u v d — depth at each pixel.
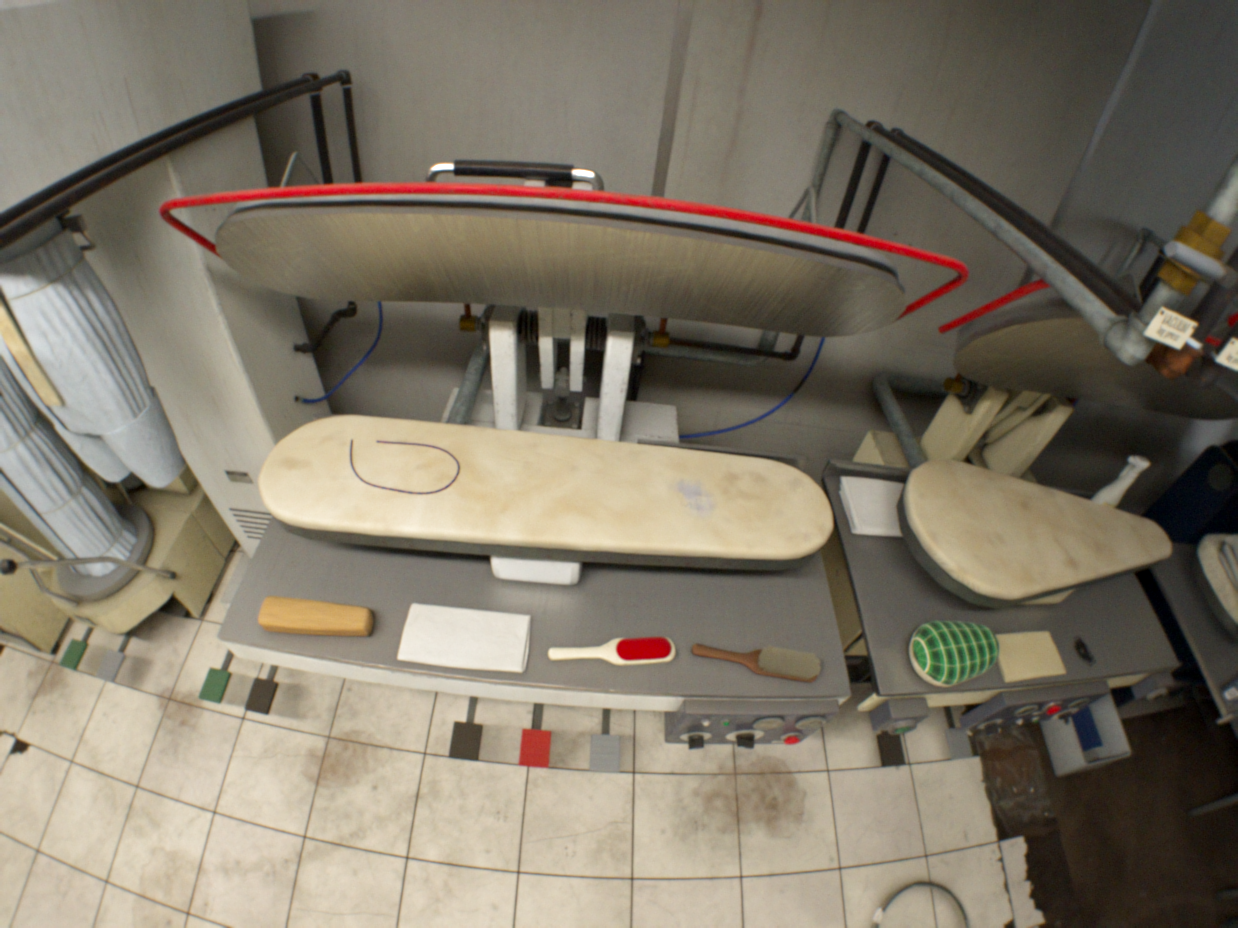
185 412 1.197
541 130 1.194
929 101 1.057
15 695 1.300
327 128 1.152
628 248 0.719
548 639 0.997
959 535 1.014
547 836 1.403
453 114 1.154
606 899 1.295
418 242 0.721
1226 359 0.356
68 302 0.622
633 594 1.083
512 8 0.963
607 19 0.986
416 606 0.999
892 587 1.152
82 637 1.522
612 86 1.109
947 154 1.154
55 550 1.460
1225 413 0.890
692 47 1.029
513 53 1.045
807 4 0.926
